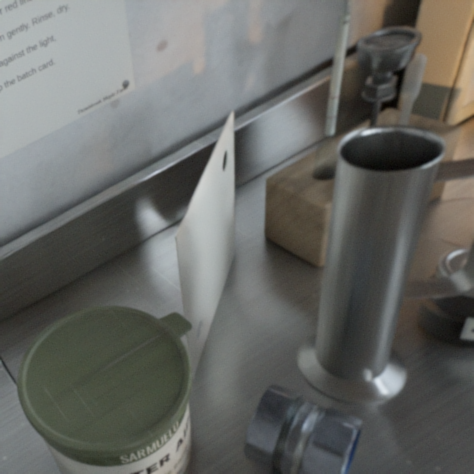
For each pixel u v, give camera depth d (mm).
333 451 402
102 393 420
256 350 544
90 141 634
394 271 401
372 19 740
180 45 624
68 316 485
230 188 573
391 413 471
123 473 414
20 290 649
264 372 525
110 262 690
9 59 540
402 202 362
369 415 473
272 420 426
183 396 399
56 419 414
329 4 694
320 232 568
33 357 463
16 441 539
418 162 381
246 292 600
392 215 369
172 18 602
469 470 429
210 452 483
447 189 636
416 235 386
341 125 760
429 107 706
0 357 624
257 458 440
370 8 728
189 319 494
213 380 532
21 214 642
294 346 537
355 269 408
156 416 395
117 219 662
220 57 659
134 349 442
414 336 516
